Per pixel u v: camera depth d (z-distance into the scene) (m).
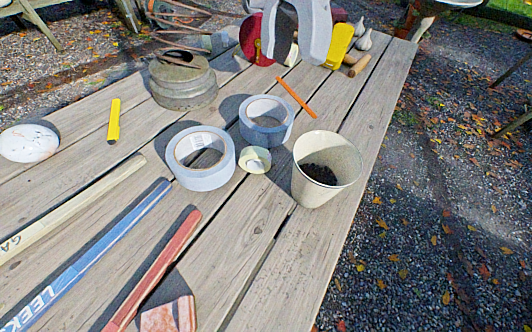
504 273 1.134
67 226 0.293
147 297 0.266
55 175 0.333
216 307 0.256
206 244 0.296
